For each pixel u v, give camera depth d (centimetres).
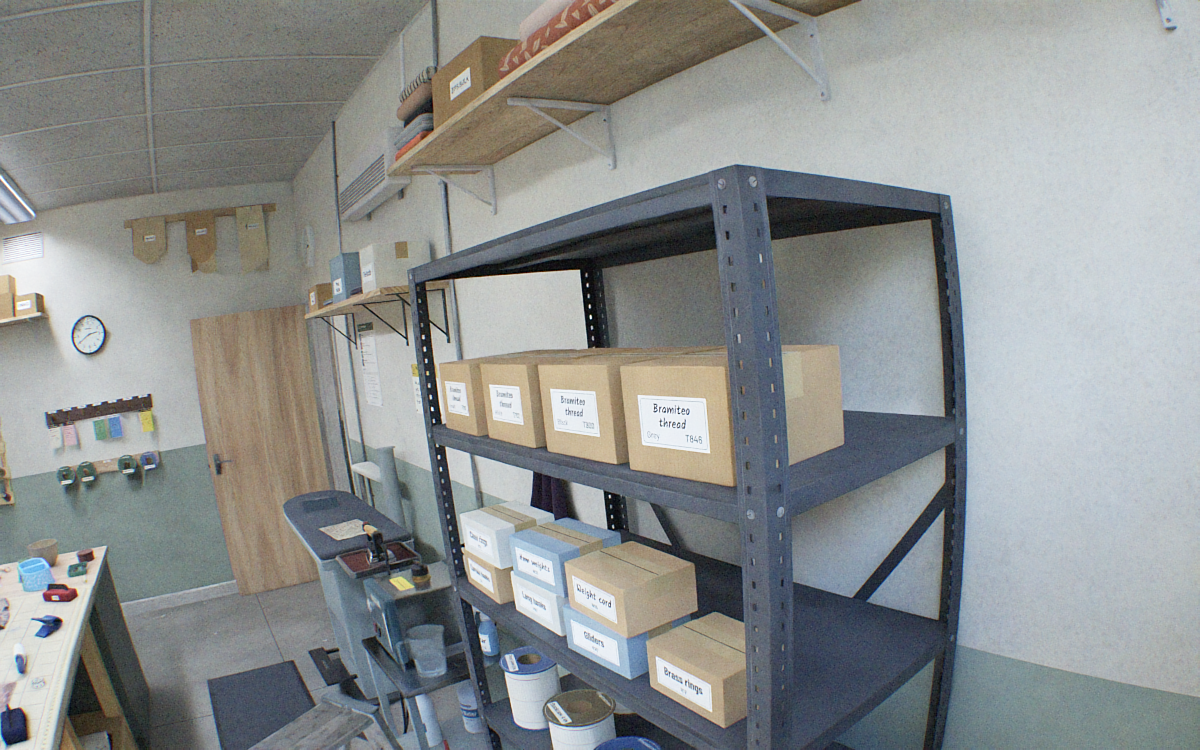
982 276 88.3
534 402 104.5
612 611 95.4
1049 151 75.5
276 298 459.1
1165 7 53.8
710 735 79.1
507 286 202.2
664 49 116.2
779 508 66.9
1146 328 68.6
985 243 86.9
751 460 66.5
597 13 106.3
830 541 119.1
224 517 427.3
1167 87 58.5
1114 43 62.8
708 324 136.9
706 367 72.8
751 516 67.2
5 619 172.6
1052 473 82.9
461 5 204.6
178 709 273.4
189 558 422.0
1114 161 67.9
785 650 69.2
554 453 100.2
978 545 94.2
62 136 240.3
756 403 64.9
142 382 400.8
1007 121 79.6
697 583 130.1
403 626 207.8
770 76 112.6
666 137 137.4
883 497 108.5
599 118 154.4
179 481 418.7
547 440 101.6
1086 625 78.8
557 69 122.3
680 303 142.6
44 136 230.7
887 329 103.6
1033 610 86.5
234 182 425.4
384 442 333.0
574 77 128.2
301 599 431.7
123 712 219.6
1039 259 80.4
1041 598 85.3
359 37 241.9
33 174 272.1
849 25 96.9
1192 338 63.1
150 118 261.6
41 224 343.9
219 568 435.9
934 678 100.0
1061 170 74.7
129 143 285.2
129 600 391.5
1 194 261.5
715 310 134.7
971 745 95.9
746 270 63.2
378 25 234.4
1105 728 74.9
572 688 154.6
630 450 84.7
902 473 104.9
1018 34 74.2
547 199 177.7
